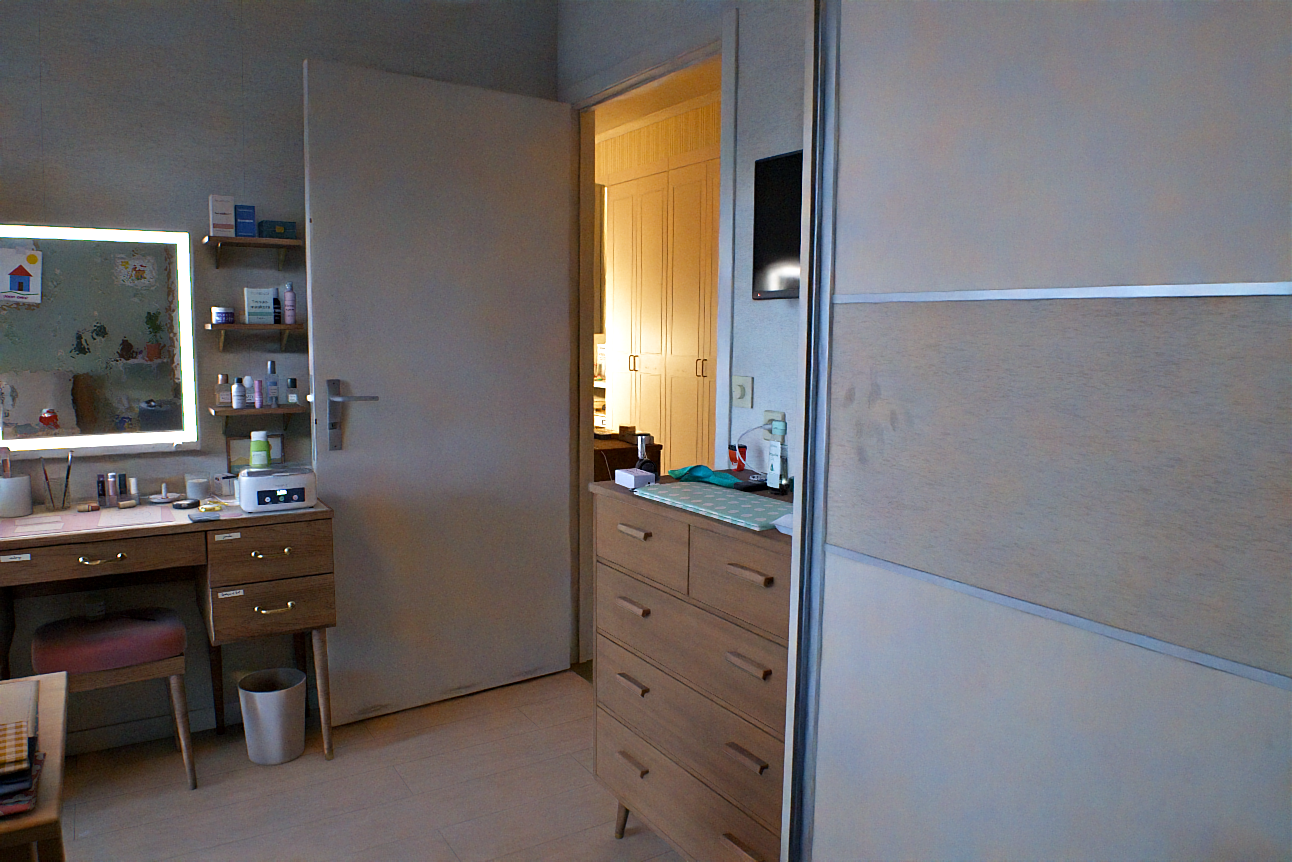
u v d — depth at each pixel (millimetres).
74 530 2101
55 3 2299
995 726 1021
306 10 2653
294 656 2840
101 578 2485
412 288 2743
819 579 1254
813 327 1237
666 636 1847
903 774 1146
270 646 2796
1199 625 818
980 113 994
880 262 1136
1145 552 861
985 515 1021
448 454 2872
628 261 5823
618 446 3482
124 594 2550
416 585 2850
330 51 2705
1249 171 759
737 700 1650
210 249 2584
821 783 1282
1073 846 940
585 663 3315
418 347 2775
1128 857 886
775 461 1924
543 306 3029
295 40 2646
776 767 1562
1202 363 805
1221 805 805
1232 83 765
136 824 2160
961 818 1069
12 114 2276
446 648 2936
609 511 2023
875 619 1177
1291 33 721
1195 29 788
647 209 5596
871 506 1173
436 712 2874
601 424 6414
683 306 5319
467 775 2465
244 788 2358
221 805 2267
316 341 2583
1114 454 884
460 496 2913
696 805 1785
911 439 1109
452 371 2852
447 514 2891
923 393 1089
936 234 1058
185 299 2529
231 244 2549
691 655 1772
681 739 1820
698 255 5161
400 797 2338
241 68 2574
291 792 2346
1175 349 825
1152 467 851
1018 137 955
